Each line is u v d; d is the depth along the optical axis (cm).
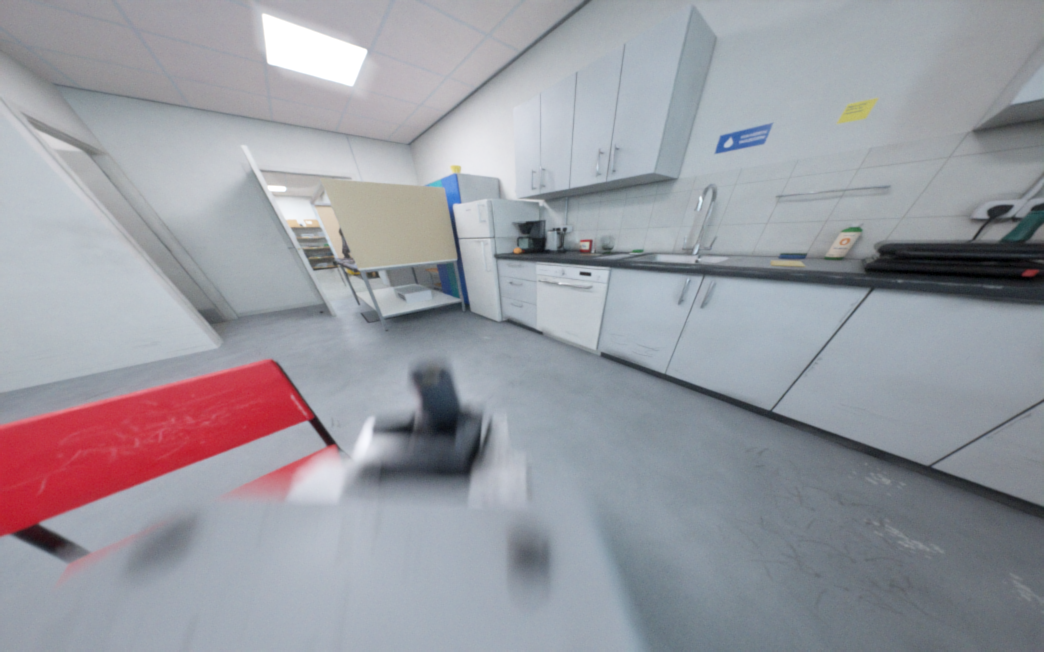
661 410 126.7
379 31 157.7
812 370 96.2
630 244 182.0
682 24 100.2
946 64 82.4
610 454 103.2
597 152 143.6
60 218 155.6
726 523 77.8
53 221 154.7
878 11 86.8
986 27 76.3
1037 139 77.0
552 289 180.8
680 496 86.1
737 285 102.5
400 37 163.3
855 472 91.8
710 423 117.1
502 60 189.0
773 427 113.4
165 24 146.8
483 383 155.6
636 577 66.6
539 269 181.8
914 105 88.8
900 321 76.7
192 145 246.3
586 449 106.0
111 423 42.7
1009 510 78.2
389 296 315.6
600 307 155.9
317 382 164.1
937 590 62.1
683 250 158.8
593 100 134.4
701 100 126.7
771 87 109.6
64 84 196.1
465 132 261.8
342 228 191.9
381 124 287.5
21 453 38.0
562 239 188.8
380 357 194.9
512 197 250.2
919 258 78.5
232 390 51.3
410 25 154.3
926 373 77.1
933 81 84.9
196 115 241.0
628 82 120.3
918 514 78.1
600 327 164.4
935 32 81.7
